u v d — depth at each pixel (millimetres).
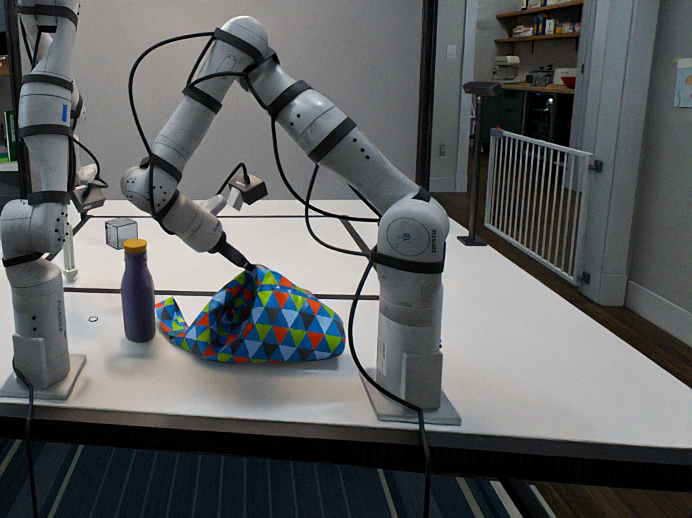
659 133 2324
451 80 4580
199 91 858
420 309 746
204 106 856
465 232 1560
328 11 1872
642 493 1467
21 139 898
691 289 2178
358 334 1013
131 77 833
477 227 3750
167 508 1478
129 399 845
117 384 887
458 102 4604
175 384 881
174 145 850
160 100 2027
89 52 2036
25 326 853
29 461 795
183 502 1496
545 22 5940
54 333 867
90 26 2017
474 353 930
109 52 2024
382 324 793
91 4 2001
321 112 813
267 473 1588
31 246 829
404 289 750
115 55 2022
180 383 883
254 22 865
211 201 969
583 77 4462
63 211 858
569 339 962
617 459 683
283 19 1901
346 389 845
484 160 6057
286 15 1897
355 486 1525
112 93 2051
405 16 1834
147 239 1631
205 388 866
